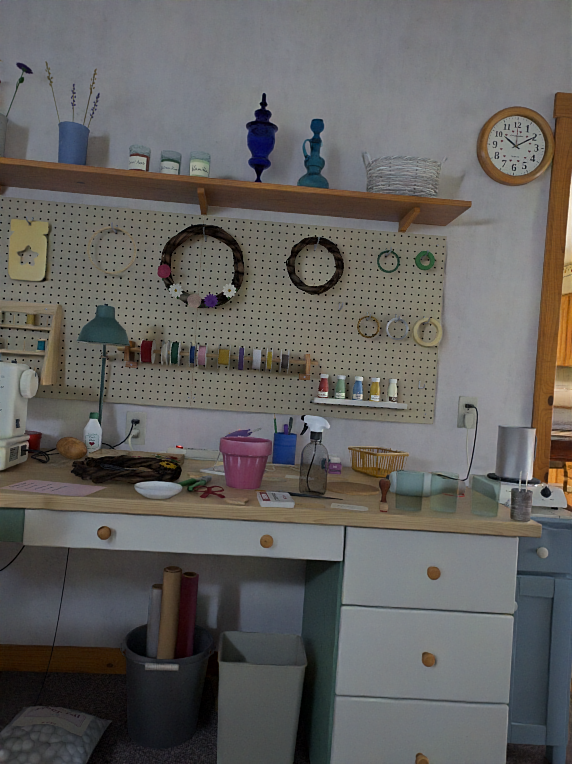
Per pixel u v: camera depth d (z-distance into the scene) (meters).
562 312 6.350
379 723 1.435
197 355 2.025
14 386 1.610
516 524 1.422
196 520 1.407
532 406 2.204
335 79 2.155
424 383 2.155
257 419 2.144
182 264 2.102
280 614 2.153
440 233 2.180
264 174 2.141
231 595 2.142
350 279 2.137
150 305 2.096
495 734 1.452
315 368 2.132
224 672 1.608
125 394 2.092
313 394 2.132
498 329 2.194
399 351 2.149
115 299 2.089
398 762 1.438
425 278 2.154
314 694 1.707
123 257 2.090
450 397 2.186
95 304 2.085
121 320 2.090
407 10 2.169
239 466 1.563
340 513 1.397
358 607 1.435
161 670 1.665
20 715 1.652
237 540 1.413
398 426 2.175
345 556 1.431
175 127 2.122
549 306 2.190
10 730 1.567
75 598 2.109
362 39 2.160
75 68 2.101
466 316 2.188
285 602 2.153
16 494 1.354
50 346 1.986
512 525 1.421
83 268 2.082
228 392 2.114
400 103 2.169
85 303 2.083
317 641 1.719
